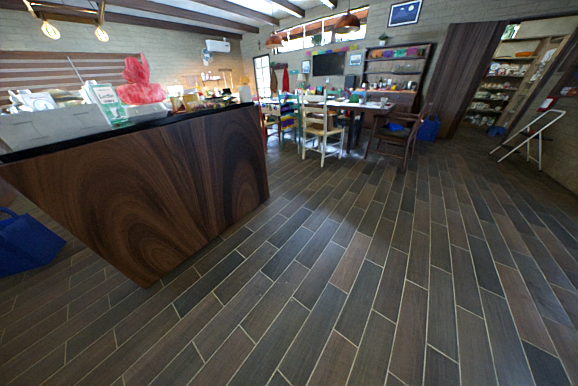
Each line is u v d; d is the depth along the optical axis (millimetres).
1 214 1607
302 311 792
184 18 3227
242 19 3953
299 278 946
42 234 1051
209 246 1168
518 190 1516
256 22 4224
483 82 3661
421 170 1986
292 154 2571
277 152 2675
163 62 3906
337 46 3648
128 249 756
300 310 796
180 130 791
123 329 719
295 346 669
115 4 2368
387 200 1511
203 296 866
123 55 3221
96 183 587
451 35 2284
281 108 2190
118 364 609
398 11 2679
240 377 586
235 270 1004
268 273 982
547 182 1615
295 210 1471
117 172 634
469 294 771
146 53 3568
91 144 541
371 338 670
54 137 492
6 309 777
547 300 698
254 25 4429
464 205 1375
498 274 838
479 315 688
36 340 665
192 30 3998
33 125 446
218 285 922
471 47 2263
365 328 706
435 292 802
